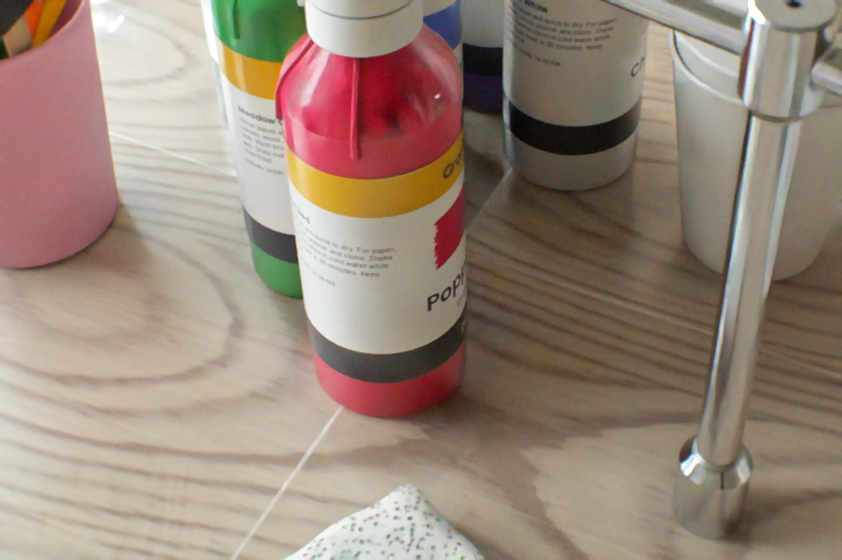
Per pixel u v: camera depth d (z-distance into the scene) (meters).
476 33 0.567
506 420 0.479
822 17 0.315
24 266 0.536
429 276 0.439
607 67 0.517
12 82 0.475
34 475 0.468
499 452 0.469
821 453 0.465
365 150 0.398
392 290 0.437
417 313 0.447
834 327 0.504
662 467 0.463
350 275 0.433
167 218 0.555
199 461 0.470
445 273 0.444
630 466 0.463
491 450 0.470
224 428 0.480
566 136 0.538
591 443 0.470
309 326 0.472
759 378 0.488
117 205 0.562
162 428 0.481
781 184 0.348
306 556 0.422
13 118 0.485
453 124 0.411
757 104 0.329
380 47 0.388
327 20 0.384
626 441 0.471
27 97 0.482
